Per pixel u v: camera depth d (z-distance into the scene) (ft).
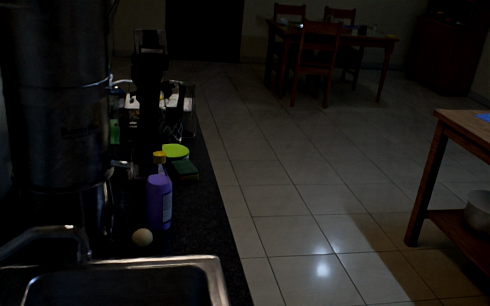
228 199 9.979
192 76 18.526
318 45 15.400
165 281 3.478
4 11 2.831
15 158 3.297
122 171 4.723
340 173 11.700
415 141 14.329
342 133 14.322
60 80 3.001
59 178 3.279
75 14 2.893
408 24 22.291
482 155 7.063
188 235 3.823
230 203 9.835
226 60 21.210
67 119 3.126
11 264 3.273
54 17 2.832
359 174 11.756
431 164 8.259
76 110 3.135
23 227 3.701
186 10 19.923
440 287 7.964
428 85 20.532
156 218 3.742
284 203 10.055
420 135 14.874
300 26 16.752
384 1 21.554
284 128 14.218
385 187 11.235
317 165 12.000
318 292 7.543
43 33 2.852
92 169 3.401
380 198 10.696
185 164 4.775
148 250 3.590
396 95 18.931
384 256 8.630
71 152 3.234
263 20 20.779
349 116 15.884
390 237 9.241
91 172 3.403
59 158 3.217
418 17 20.885
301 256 8.380
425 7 22.097
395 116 16.387
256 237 8.783
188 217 4.068
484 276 8.374
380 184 11.356
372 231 9.377
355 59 18.550
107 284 3.382
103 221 3.886
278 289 7.513
